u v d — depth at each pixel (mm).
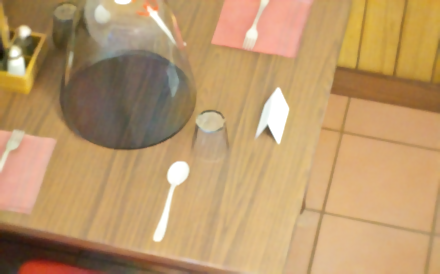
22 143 2581
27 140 2585
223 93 2682
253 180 2528
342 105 3675
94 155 2565
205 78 2710
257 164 2556
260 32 2802
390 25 3460
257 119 2635
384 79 3602
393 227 3389
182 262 2407
